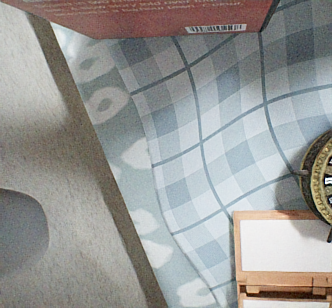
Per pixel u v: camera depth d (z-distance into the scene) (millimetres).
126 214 419
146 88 270
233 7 173
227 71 257
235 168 271
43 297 240
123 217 408
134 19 198
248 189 272
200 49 258
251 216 265
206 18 198
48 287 248
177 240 291
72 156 344
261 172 267
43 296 241
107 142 288
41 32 371
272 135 260
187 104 266
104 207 371
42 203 274
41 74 341
